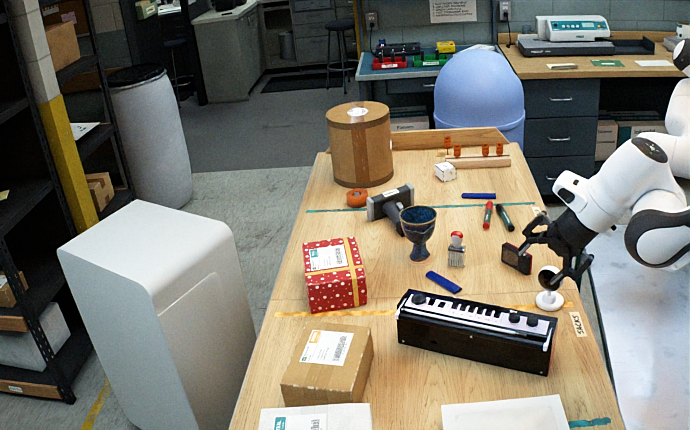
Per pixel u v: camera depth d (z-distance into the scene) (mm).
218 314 1876
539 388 1131
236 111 5721
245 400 1204
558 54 3249
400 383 1202
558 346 1230
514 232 1664
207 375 1873
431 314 1220
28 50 2150
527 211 1759
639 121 3434
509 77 2637
